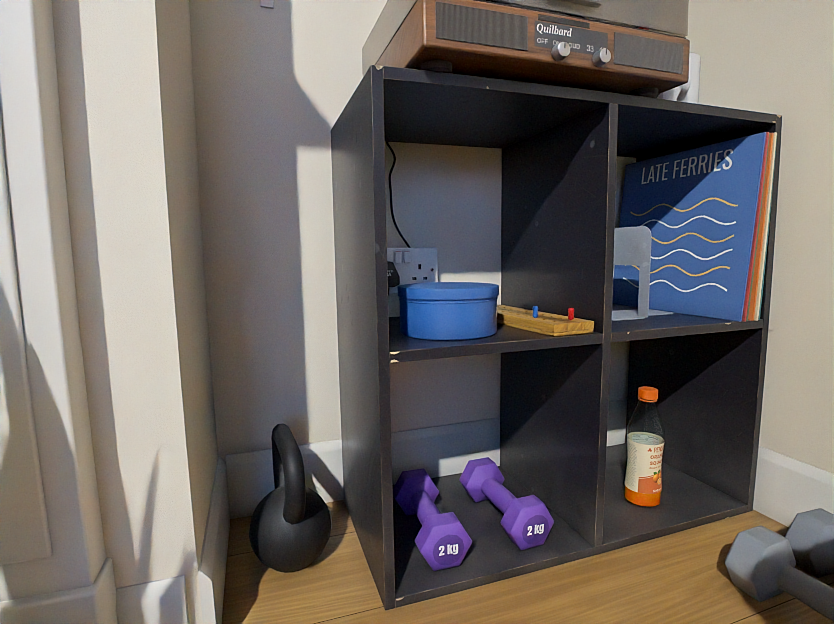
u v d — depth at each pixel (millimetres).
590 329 707
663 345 1022
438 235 952
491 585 685
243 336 854
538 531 737
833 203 727
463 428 1007
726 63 880
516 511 738
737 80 863
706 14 912
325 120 858
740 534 656
